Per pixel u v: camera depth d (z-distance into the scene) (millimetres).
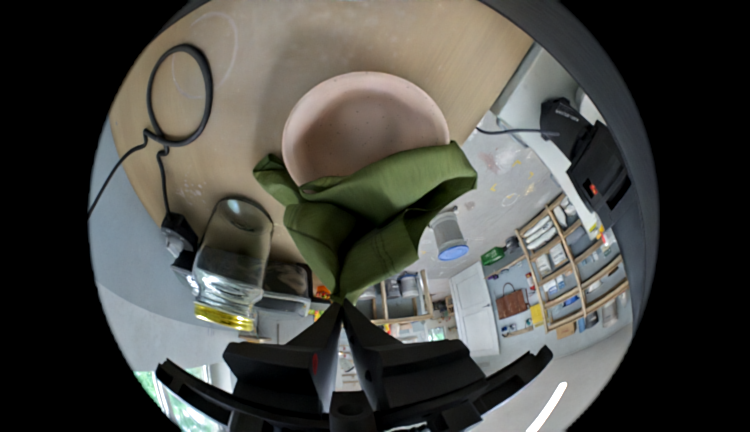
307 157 136
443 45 89
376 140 154
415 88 83
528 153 1192
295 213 141
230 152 147
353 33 82
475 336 2860
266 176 165
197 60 52
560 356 1057
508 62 88
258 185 193
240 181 182
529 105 120
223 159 152
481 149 1197
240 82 93
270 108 123
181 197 177
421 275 3268
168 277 255
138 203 139
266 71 94
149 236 186
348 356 2371
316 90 80
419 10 64
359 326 75
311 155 141
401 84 82
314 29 74
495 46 79
